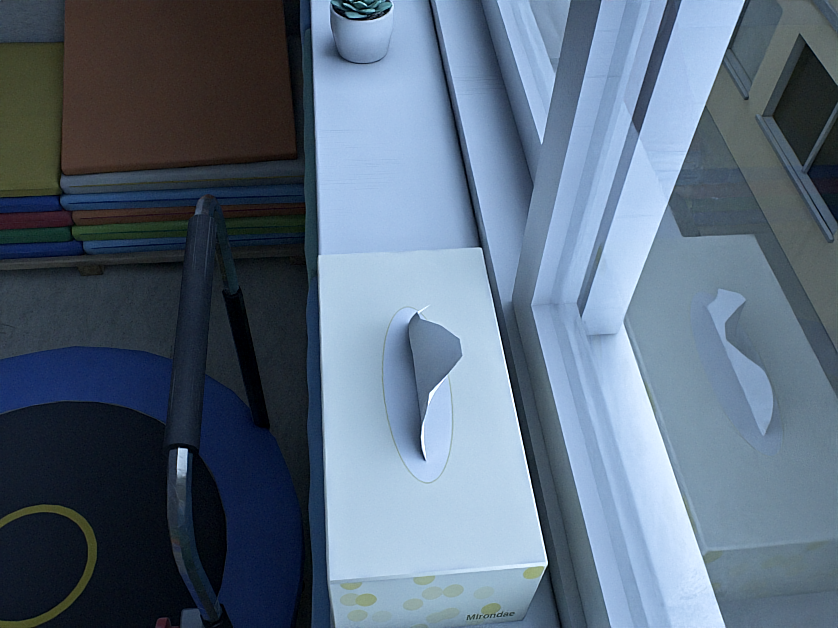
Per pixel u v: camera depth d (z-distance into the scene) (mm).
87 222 1968
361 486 437
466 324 512
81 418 1597
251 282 2119
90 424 1589
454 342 448
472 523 426
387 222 695
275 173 1926
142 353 1692
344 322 509
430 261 545
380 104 800
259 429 1584
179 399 855
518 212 677
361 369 486
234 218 2017
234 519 1464
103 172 1880
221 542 1446
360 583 407
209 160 1900
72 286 2087
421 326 459
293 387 1915
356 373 484
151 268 2137
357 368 487
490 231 662
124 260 2049
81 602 1370
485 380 485
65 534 1444
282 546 1432
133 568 1410
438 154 755
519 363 578
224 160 1907
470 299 525
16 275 2103
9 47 2192
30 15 2177
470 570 411
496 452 454
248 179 1930
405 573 408
